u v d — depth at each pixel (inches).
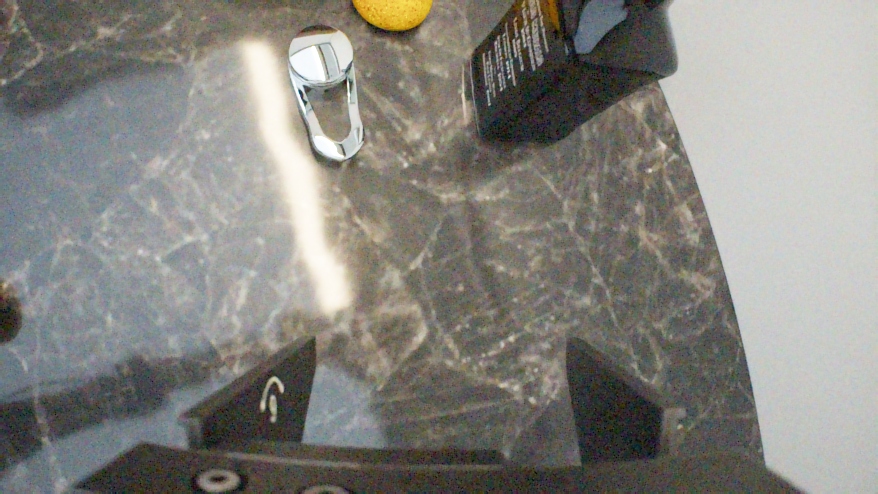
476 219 16.04
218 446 2.97
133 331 12.70
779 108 14.14
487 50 14.97
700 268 18.54
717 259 18.88
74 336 12.13
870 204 11.93
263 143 14.42
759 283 17.25
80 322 12.24
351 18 15.67
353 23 15.67
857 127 11.65
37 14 12.61
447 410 15.03
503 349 15.77
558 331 16.40
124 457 2.32
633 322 17.30
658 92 19.00
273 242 14.19
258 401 3.99
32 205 12.13
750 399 18.74
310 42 13.96
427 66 16.21
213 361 13.28
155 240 13.20
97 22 13.21
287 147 14.62
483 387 15.44
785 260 15.76
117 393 12.32
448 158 16.02
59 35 12.79
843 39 11.14
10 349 11.44
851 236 12.84
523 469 2.54
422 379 14.93
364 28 15.76
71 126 12.72
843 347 13.97
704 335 18.25
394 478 2.44
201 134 13.92
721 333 18.54
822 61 12.02
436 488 2.33
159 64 13.73
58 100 12.65
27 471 11.12
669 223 18.31
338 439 14.00
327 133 15.01
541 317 16.28
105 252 12.71
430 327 15.20
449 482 2.40
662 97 19.03
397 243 15.22
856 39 10.80
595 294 16.97
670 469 2.38
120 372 12.43
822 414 15.31
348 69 14.40
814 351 15.26
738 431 18.38
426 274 15.36
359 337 14.56
